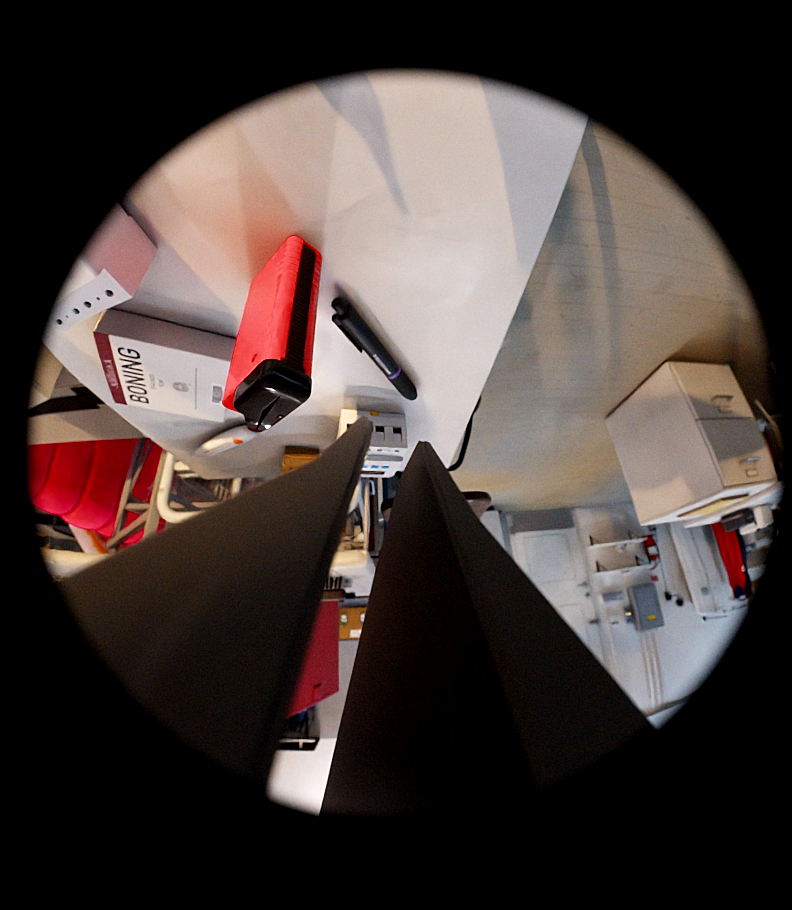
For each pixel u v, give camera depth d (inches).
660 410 63.10
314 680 30.40
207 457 17.42
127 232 5.95
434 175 6.24
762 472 49.80
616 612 149.65
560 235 38.01
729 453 51.12
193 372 9.73
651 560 162.24
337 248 7.61
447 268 8.33
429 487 2.27
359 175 6.15
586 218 35.86
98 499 52.37
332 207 6.70
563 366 62.27
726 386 57.94
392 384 12.71
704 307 48.36
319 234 7.25
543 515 171.05
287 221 6.88
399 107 5.03
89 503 50.31
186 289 8.13
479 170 6.16
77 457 48.32
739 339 55.24
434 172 6.18
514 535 165.90
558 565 160.05
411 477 2.76
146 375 9.60
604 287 45.38
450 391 13.40
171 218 6.37
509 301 9.42
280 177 6.01
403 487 2.89
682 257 39.96
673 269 41.98
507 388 67.97
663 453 62.80
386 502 40.16
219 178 5.81
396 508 2.84
